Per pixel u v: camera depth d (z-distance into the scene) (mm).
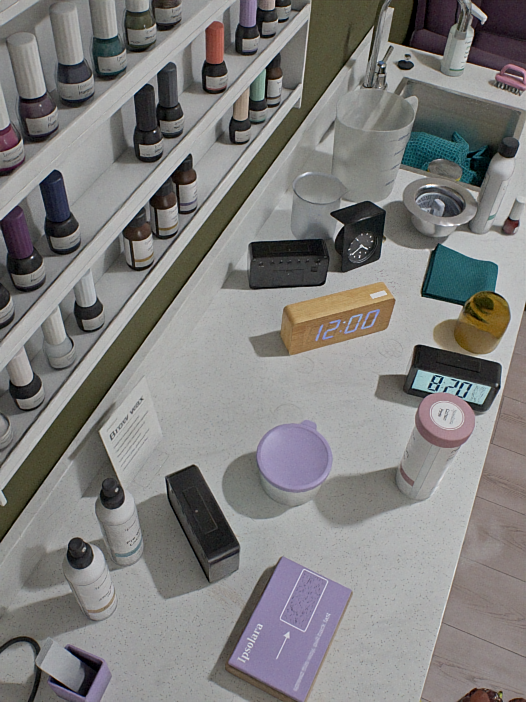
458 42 1636
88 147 684
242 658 789
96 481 959
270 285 1204
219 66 811
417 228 1304
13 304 605
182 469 893
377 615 862
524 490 2003
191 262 1087
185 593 868
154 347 1004
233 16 892
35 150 542
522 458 2071
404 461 932
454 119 1701
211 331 1142
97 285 796
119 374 975
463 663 1688
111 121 707
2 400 690
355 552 914
